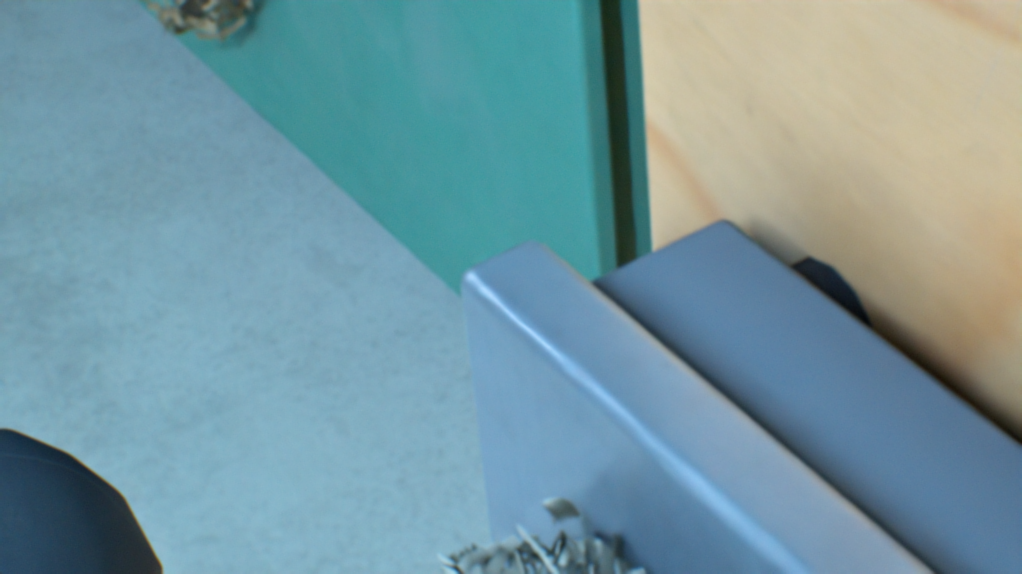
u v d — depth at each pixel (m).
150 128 1.772
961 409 0.559
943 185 0.561
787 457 0.534
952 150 0.552
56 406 1.523
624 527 0.572
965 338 0.580
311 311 1.581
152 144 1.755
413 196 1.340
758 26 0.604
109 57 1.858
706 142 0.651
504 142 1.206
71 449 1.488
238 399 1.515
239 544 1.409
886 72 0.562
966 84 0.537
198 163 1.730
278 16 1.407
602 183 1.148
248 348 1.555
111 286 1.620
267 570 1.389
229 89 1.806
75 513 0.097
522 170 1.201
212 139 1.754
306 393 1.515
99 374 1.546
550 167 1.172
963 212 0.558
